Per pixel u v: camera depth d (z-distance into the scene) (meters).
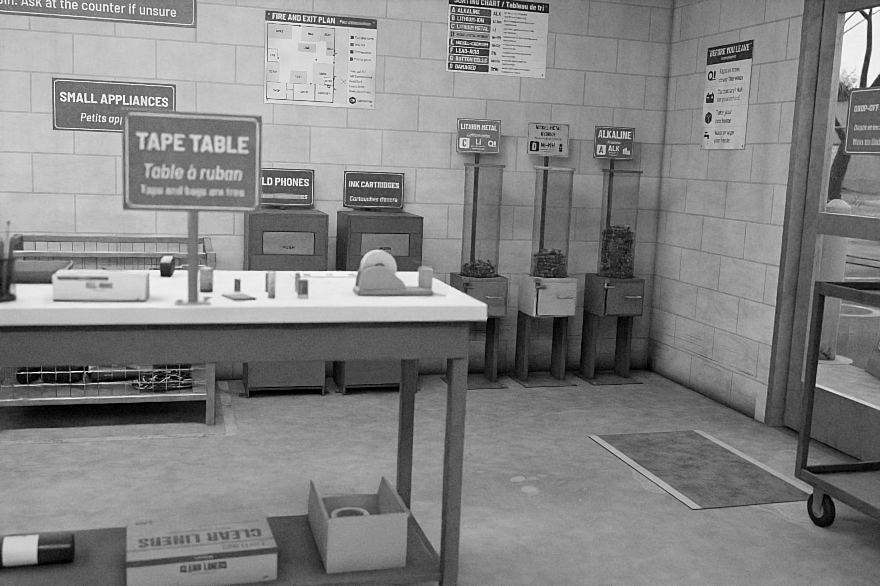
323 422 4.201
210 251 3.992
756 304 4.541
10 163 4.442
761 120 4.499
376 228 4.609
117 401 3.951
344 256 4.663
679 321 5.246
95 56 4.476
